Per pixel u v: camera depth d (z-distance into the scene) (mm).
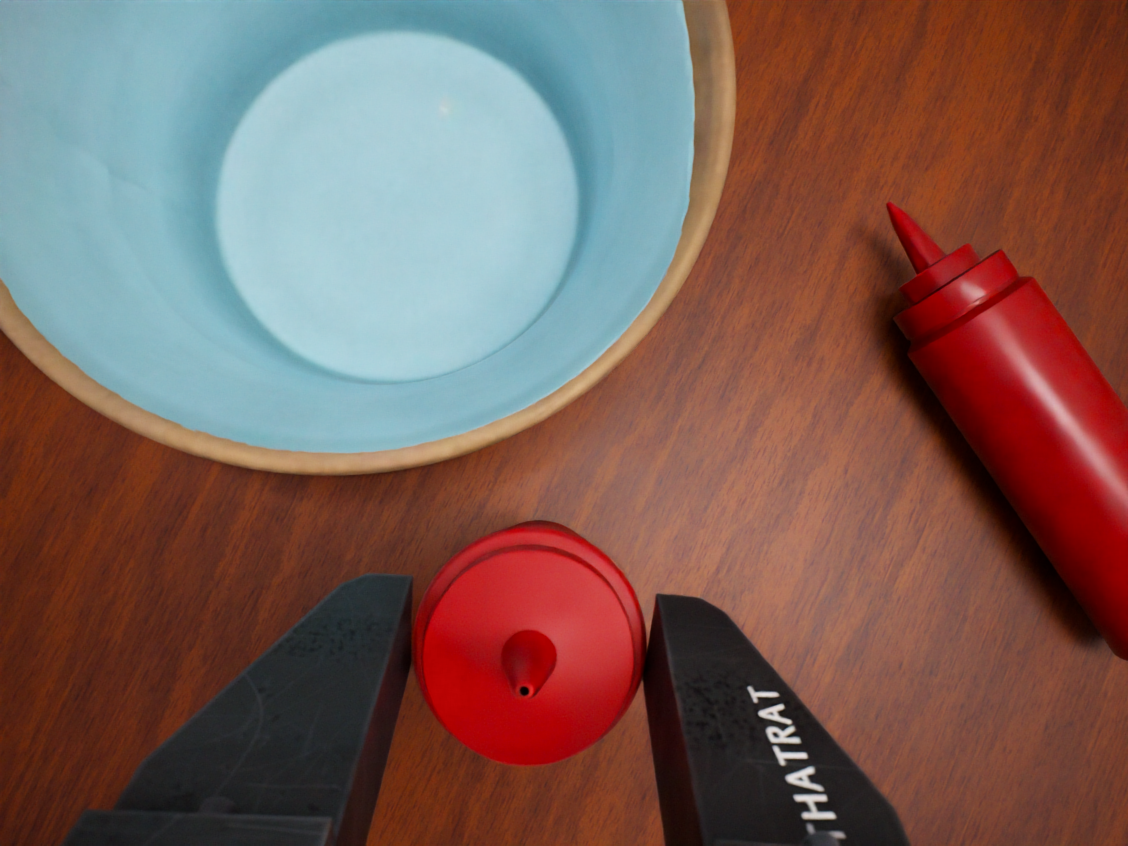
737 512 355
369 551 350
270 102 345
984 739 348
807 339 362
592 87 303
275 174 346
